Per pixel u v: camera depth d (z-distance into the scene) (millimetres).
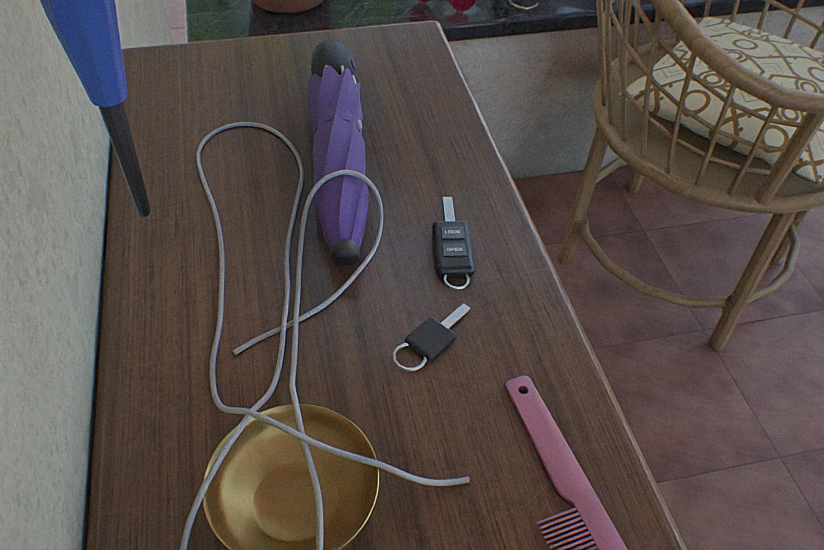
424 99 728
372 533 438
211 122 694
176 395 497
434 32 811
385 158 667
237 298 554
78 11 354
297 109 711
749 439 1397
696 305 1450
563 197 1832
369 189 639
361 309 551
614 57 1656
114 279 563
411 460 470
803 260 1711
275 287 562
